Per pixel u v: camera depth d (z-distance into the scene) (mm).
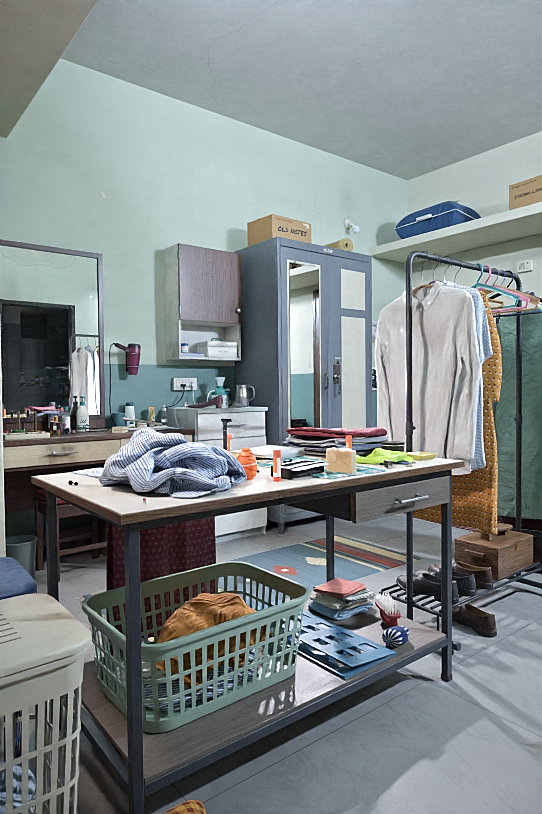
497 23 2993
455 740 1540
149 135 3627
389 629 1768
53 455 2848
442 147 4543
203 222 3890
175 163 3748
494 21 2977
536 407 2664
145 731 1325
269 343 3712
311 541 3531
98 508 1185
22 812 987
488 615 2232
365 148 4548
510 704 1711
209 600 1603
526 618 2341
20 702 973
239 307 3846
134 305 3581
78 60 3292
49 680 1003
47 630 1080
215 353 3763
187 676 1430
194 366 3863
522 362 2705
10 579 1373
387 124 4135
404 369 2267
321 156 4576
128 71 3411
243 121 4066
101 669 1567
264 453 1829
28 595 1261
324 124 4125
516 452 2676
